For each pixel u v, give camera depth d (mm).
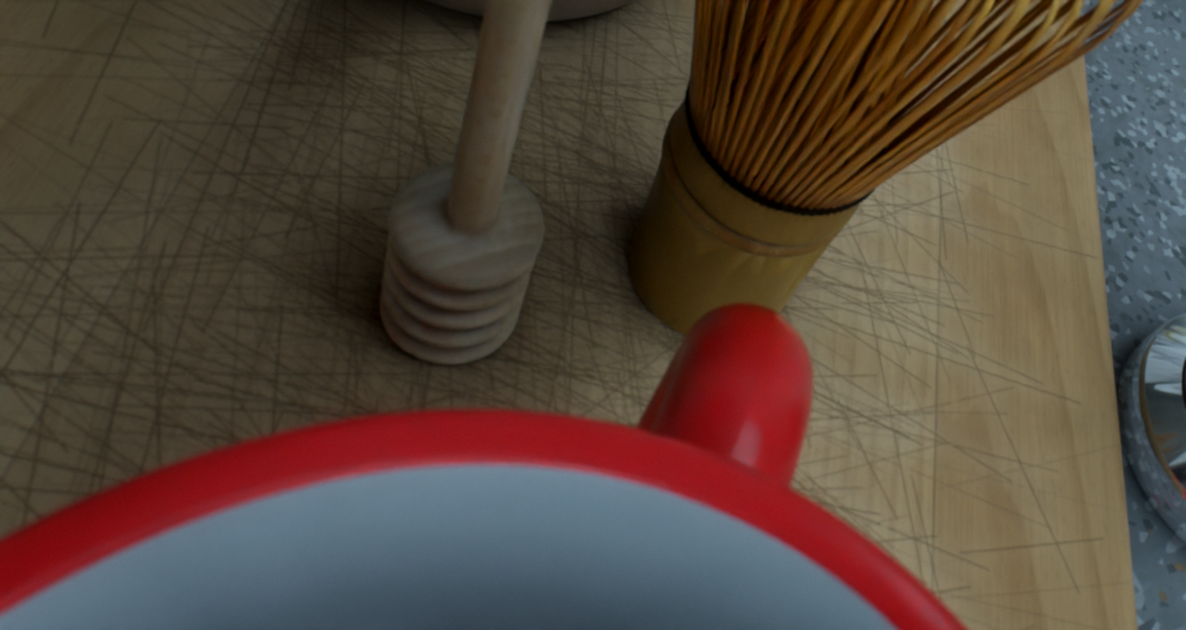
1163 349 236
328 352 160
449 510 71
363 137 182
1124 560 189
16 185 157
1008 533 184
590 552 79
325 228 171
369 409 157
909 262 210
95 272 154
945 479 186
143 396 147
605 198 193
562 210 188
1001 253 221
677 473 70
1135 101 303
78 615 60
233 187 169
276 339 158
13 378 143
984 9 107
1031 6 274
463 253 148
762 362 93
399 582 81
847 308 199
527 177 190
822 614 74
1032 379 205
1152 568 217
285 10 191
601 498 71
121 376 148
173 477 59
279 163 174
